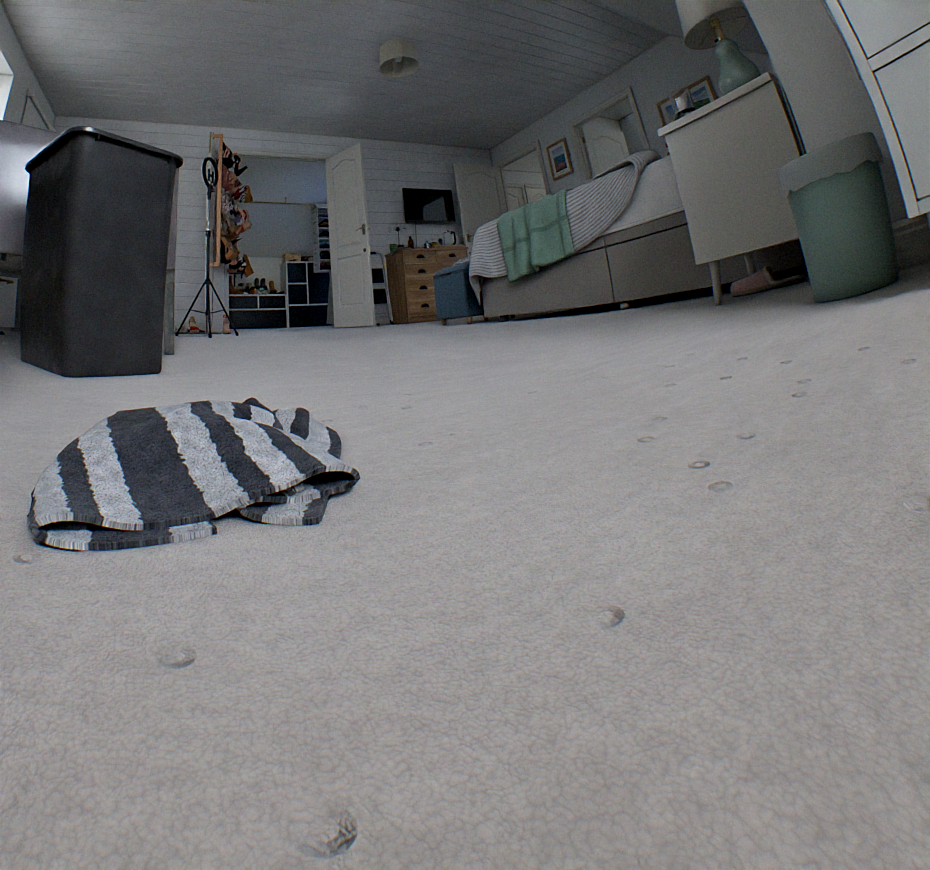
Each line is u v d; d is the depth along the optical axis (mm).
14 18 2970
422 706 63
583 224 1905
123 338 810
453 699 63
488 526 170
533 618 93
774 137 808
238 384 735
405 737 52
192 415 274
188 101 4518
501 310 2453
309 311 6539
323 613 114
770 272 960
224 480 220
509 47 3822
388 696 68
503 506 190
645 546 114
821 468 100
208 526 182
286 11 3278
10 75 3219
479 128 5563
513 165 6977
